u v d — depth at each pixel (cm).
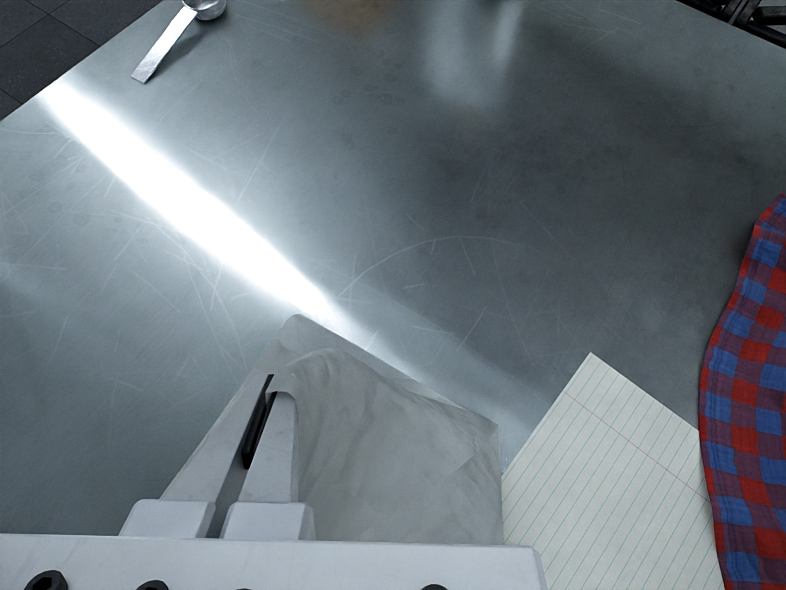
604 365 38.9
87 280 40.6
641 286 41.7
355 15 53.5
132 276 40.8
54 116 47.1
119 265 41.2
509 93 49.7
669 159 47.0
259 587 9.1
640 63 51.8
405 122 47.9
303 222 43.3
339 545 9.8
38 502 34.1
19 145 45.7
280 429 14.4
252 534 11.2
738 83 51.1
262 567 9.4
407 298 40.7
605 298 41.2
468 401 37.6
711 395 38.1
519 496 35.0
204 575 9.3
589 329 40.1
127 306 39.8
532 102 49.4
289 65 50.4
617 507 34.9
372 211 43.9
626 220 44.2
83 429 36.0
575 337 39.8
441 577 9.3
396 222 43.5
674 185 45.9
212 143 46.3
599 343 39.7
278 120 47.6
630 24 54.1
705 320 40.7
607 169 46.4
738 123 49.0
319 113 48.1
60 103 47.7
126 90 48.6
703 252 43.2
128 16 179.2
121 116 47.3
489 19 53.8
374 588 9.1
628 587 33.0
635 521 34.6
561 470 35.8
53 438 35.7
